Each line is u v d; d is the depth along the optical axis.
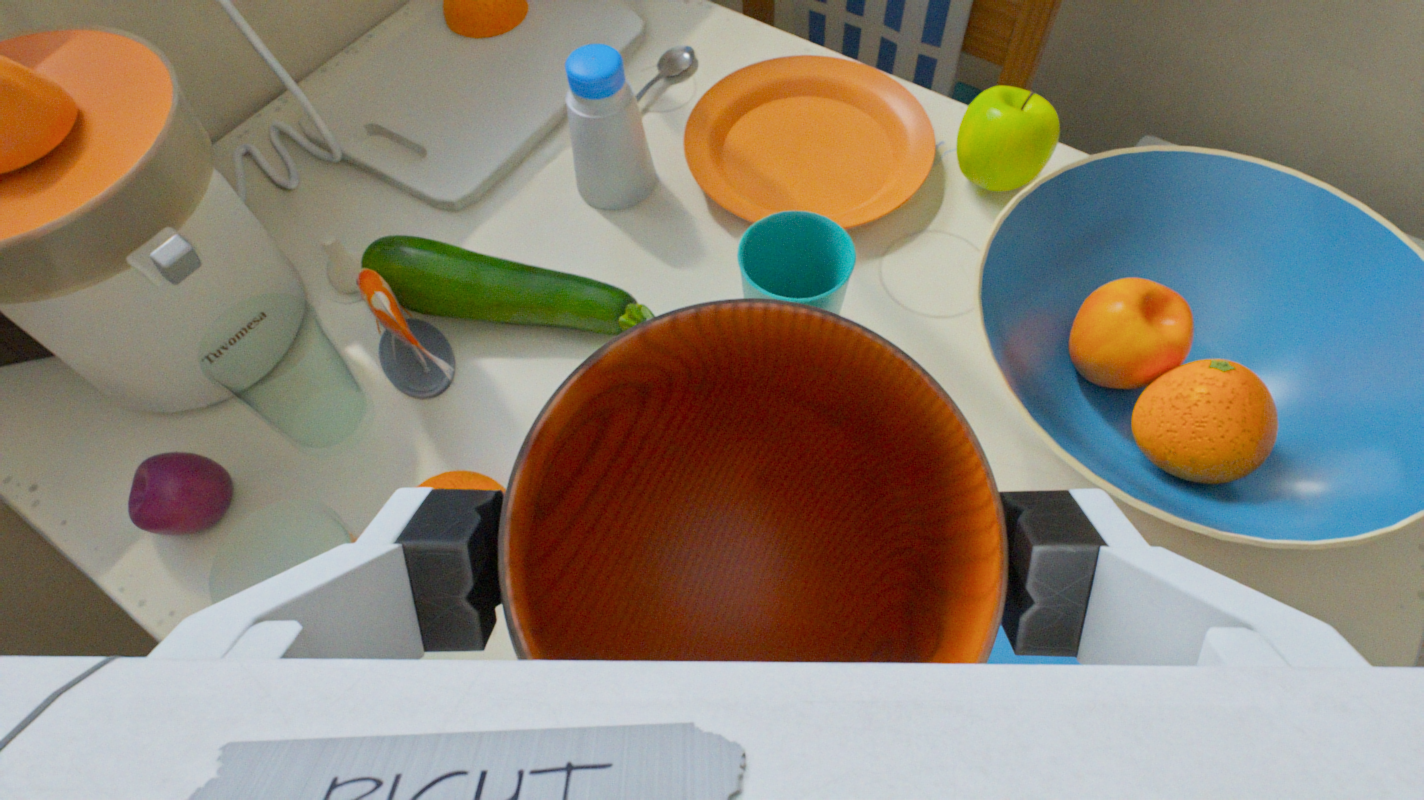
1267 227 0.517
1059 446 0.415
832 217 0.584
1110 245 0.536
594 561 0.181
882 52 0.948
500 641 0.459
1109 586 0.102
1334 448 0.464
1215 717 0.064
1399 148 1.099
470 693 0.068
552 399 0.109
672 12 0.734
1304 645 0.083
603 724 0.064
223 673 0.071
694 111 0.637
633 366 0.128
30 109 0.398
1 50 0.451
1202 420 0.435
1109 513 0.109
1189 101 1.215
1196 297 0.537
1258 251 0.523
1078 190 0.518
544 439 0.111
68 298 0.437
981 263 0.473
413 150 0.654
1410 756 0.061
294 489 0.509
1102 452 0.480
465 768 0.060
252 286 0.507
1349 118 1.108
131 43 0.450
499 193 0.629
